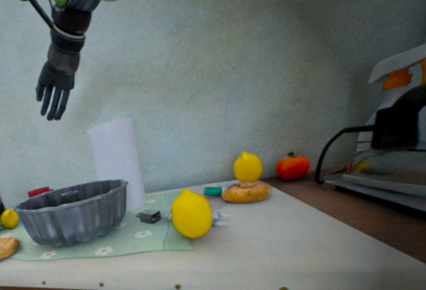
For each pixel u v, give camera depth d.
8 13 0.713
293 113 0.552
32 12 0.686
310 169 0.580
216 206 0.464
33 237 0.443
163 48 0.600
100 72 0.678
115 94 0.685
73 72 0.431
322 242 0.264
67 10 0.339
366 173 0.364
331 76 0.506
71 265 0.368
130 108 0.684
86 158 0.798
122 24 0.613
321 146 0.556
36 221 0.397
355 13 0.461
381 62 0.434
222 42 0.552
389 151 0.339
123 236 0.424
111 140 0.525
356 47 0.477
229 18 0.532
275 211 0.374
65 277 0.358
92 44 0.658
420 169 0.297
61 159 0.837
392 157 0.329
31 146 0.864
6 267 0.427
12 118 0.849
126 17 0.604
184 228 0.328
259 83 0.555
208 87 0.595
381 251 0.230
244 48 0.541
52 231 0.401
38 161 0.878
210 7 0.537
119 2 0.598
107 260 0.351
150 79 0.637
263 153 0.604
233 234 0.332
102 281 0.332
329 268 0.225
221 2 0.527
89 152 0.786
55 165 0.856
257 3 0.506
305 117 0.547
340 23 0.473
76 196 0.472
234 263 0.269
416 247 0.234
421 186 0.297
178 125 0.654
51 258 0.405
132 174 0.553
